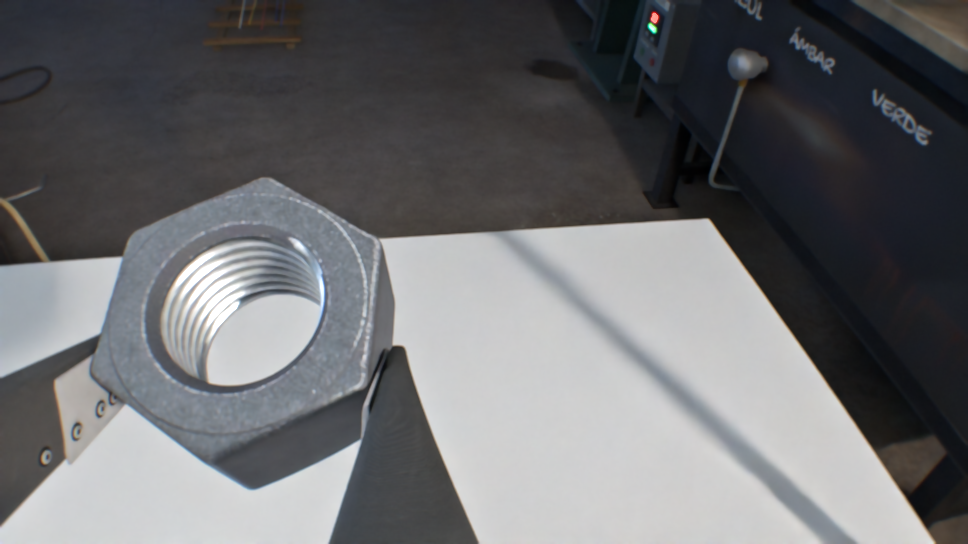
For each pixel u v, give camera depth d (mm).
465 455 425
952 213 1040
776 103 1472
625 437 445
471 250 580
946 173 1045
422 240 585
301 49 2780
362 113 2396
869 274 1237
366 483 92
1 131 2151
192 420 121
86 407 126
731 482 424
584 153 2306
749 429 457
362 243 139
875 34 1162
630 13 2812
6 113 2243
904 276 1152
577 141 2365
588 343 508
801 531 400
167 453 406
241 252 148
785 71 1430
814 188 1373
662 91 2370
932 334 1097
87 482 385
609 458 432
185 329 147
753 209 2135
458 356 488
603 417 456
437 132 2333
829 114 1308
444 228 1925
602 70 2777
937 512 1130
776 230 1507
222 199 143
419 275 551
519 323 518
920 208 1105
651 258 592
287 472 144
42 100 2326
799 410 473
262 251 148
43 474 114
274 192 145
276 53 2735
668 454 437
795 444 450
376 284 136
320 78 2585
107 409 134
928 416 1109
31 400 111
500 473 417
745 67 1462
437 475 96
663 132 2473
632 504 407
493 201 2046
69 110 2282
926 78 1065
